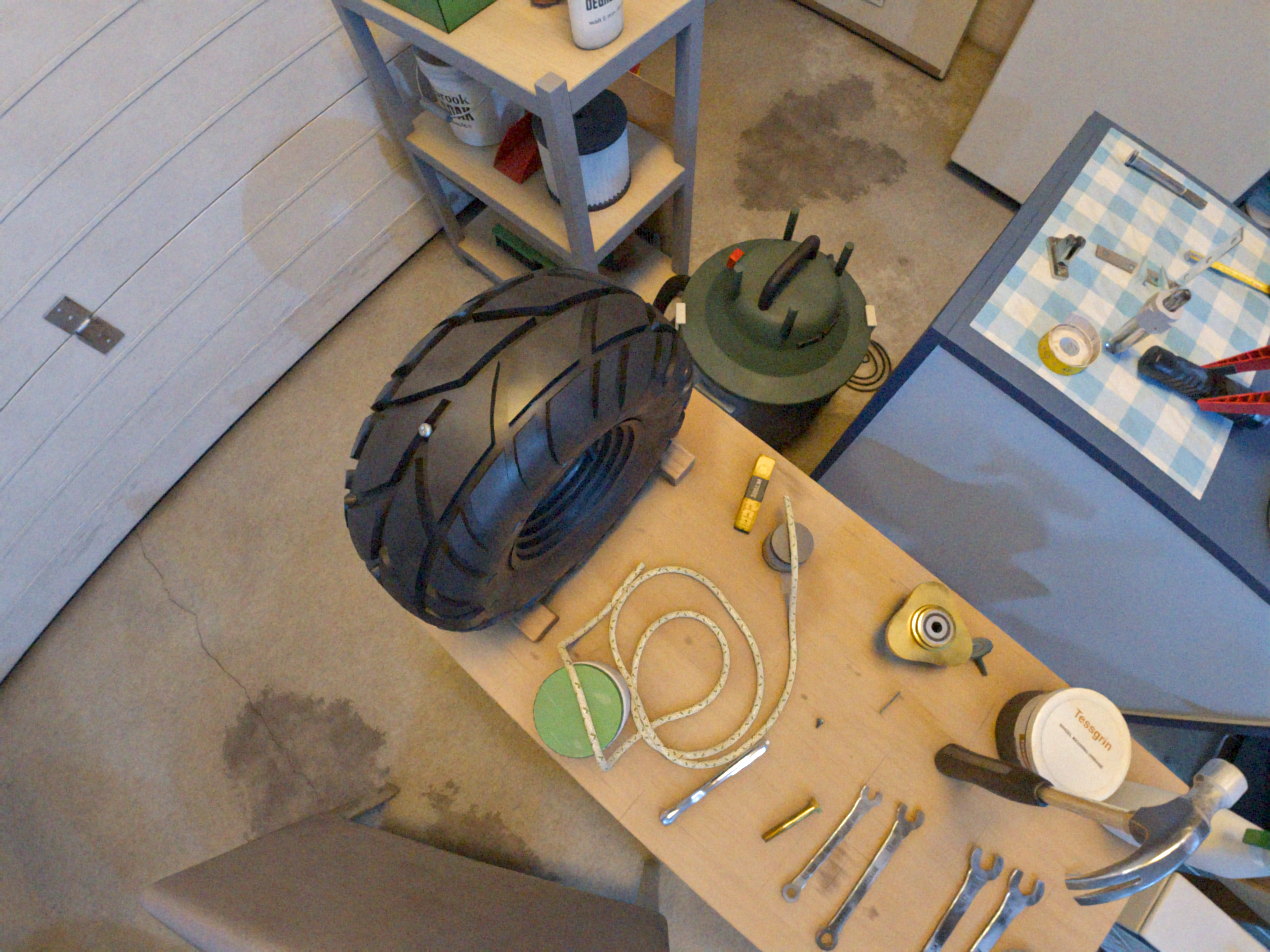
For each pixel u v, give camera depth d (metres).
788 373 1.082
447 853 0.973
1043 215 0.600
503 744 1.317
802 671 0.634
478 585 0.415
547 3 0.841
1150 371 0.520
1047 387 0.539
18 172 0.805
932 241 1.675
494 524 0.376
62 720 1.354
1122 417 0.527
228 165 1.112
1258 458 0.510
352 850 0.877
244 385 1.512
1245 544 0.487
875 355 1.569
